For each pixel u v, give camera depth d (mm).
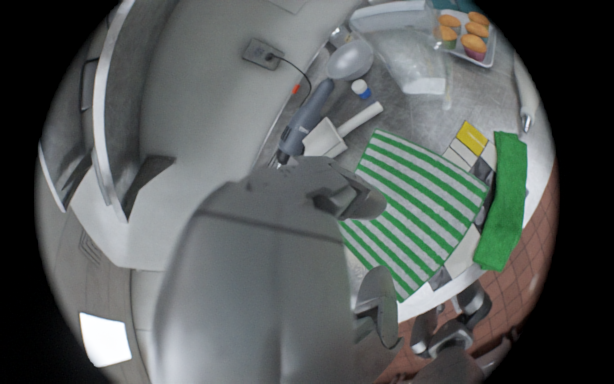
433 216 177
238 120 480
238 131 513
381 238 250
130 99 171
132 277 1379
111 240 472
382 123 263
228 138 515
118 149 195
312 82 448
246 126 511
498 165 74
